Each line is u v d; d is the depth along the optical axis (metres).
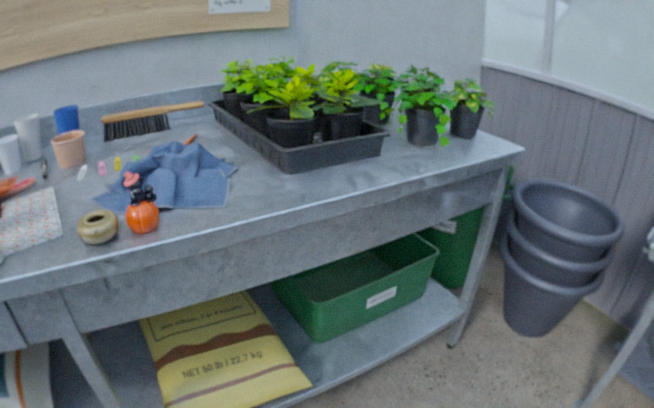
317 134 1.028
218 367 0.919
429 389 1.199
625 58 1.161
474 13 1.696
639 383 0.793
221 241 0.609
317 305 1.043
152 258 0.557
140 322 1.081
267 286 1.407
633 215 1.263
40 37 0.855
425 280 1.302
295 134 0.800
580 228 1.354
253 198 0.691
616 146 1.293
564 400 1.046
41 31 0.849
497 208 1.085
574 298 1.146
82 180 0.760
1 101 0.871
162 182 0.679
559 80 1.470
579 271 1.059
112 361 1.014
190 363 0.917
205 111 1.237
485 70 1.856
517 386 1.154
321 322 1.091
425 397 1.168
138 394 0.917
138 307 0.620
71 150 0.817
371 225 0.830
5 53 0.808
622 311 1.341
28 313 0.506
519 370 1.223
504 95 1.809
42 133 0.970
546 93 1.576
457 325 1.304
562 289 1.116
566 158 1.557
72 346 0.564
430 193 0.893
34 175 0.789
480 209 1.475
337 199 0.698
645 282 1.218
